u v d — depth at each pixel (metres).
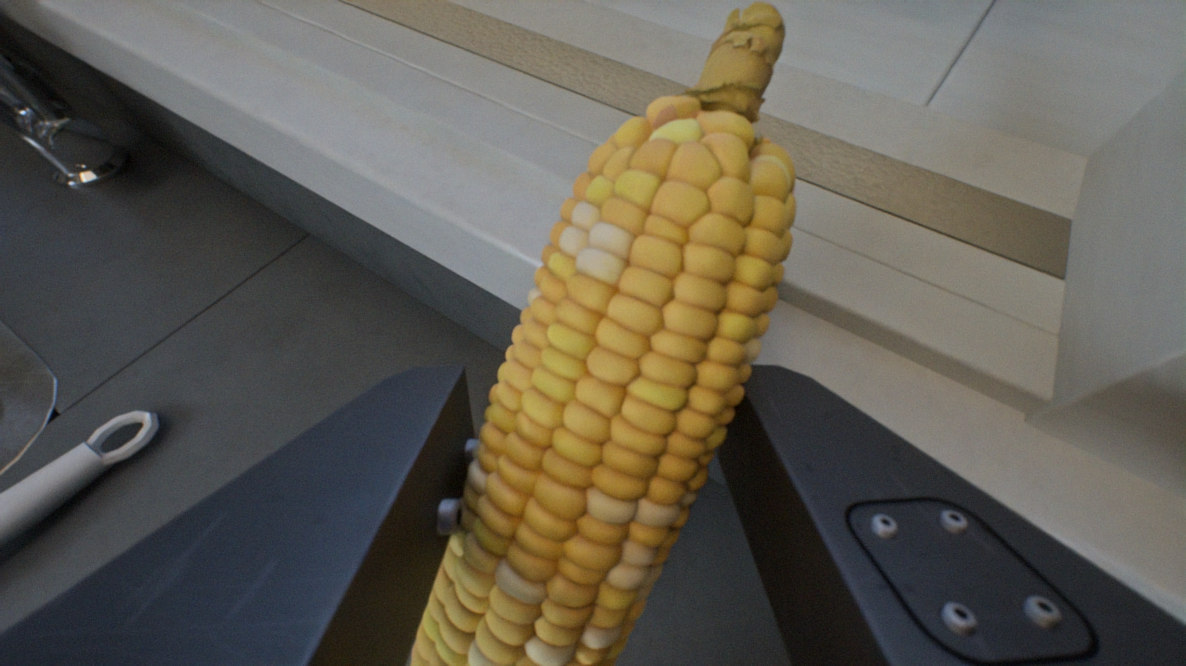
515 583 0.078
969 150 0.179
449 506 0.082
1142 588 0.113
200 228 0.355
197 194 0.375
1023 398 0.128
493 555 0.082
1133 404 0.109
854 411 0.082
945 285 0.145
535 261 0.164
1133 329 0.110
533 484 0.079
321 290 0.325
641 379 0.074
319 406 0.278
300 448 0.073
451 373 0.094
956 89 0.181
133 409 0.275
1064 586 0.052
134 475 0.254
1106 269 0.131
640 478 0.077
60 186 0.377
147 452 0.261
